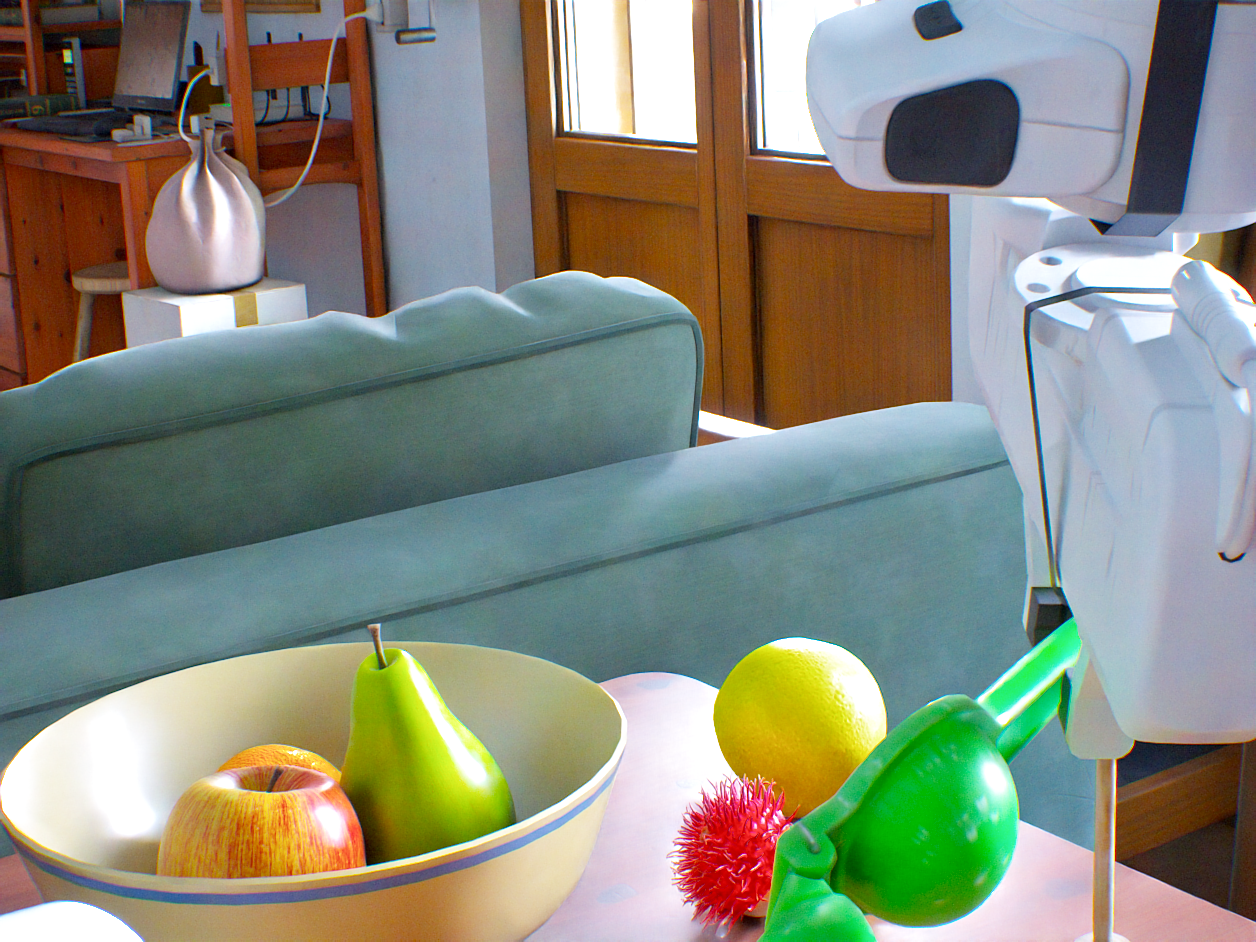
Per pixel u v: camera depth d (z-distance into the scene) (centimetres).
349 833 74.8
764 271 360.0
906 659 128.8
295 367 126.9
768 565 122.1
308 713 88.6
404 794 76.7
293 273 490.8
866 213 332.0
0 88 580.8
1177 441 47.0
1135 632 48.4
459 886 69.6
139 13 478.1
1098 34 48.7
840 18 54.2
